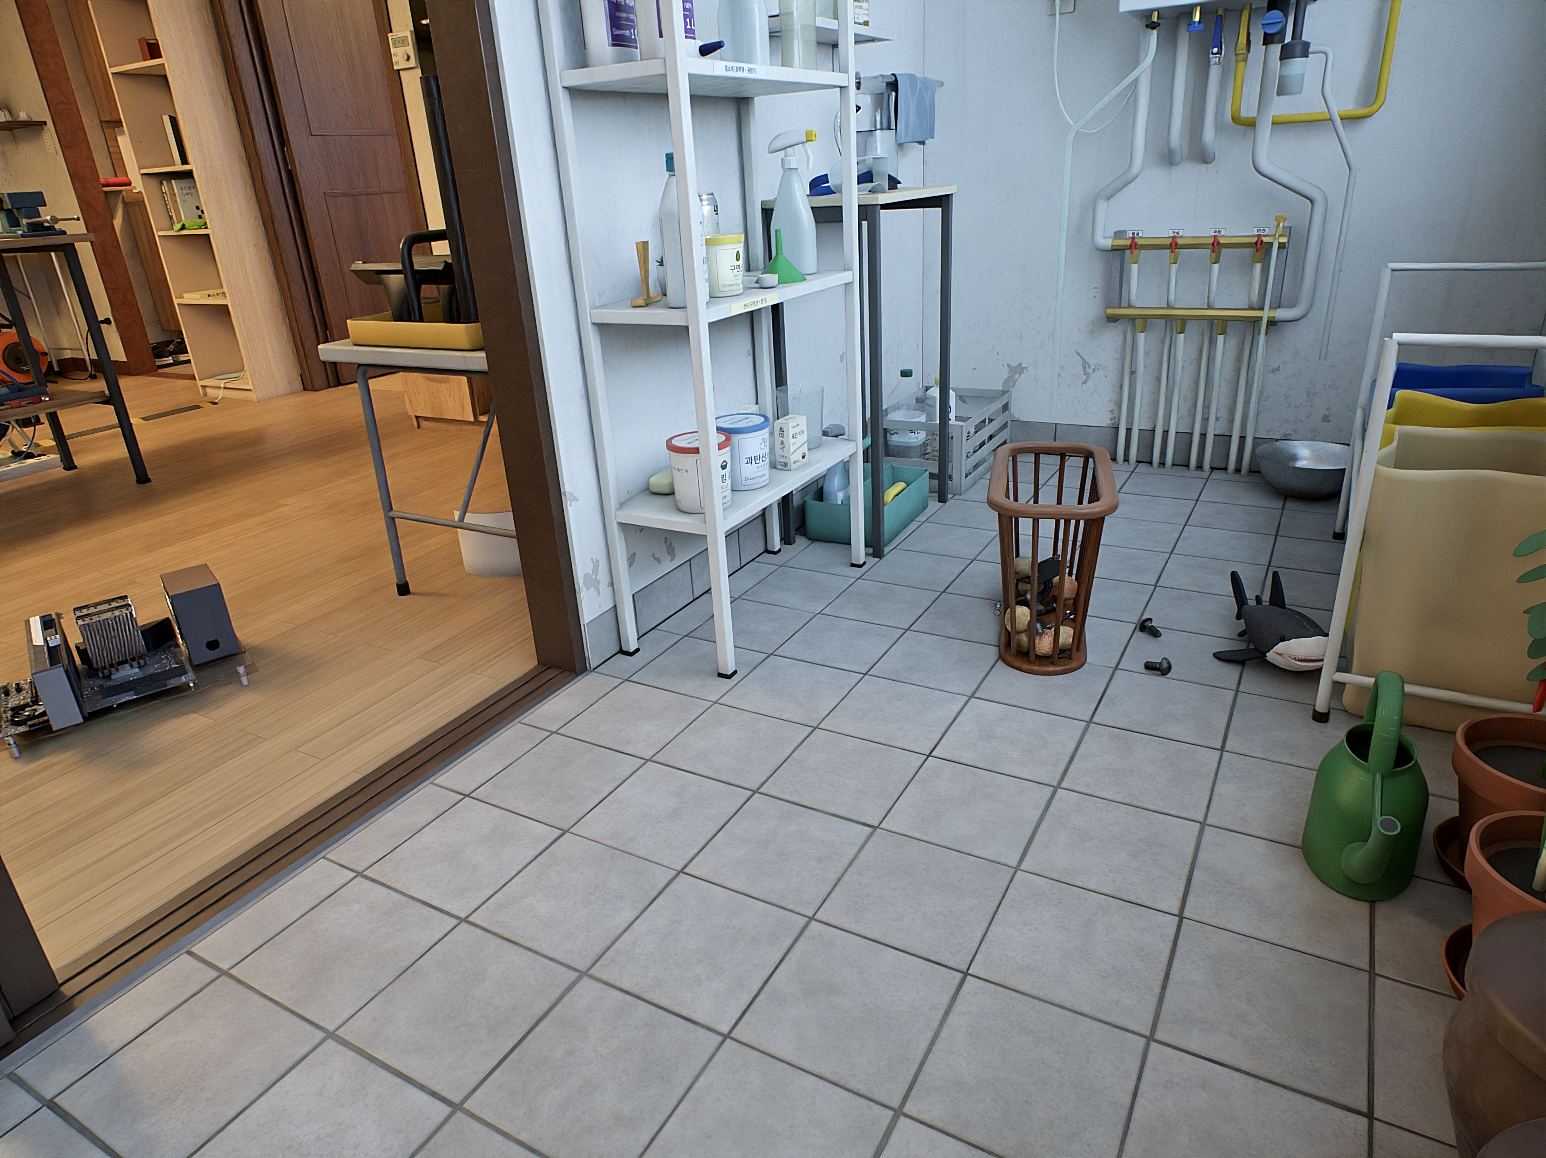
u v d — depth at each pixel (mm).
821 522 2390
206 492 3149
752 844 1348
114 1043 1091
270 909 1282
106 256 5208
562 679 1809
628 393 1823
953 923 1187
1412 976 1072
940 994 1087
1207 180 2516
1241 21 2254
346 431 3842
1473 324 2350
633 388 1833
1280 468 2441
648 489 1892
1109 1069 986
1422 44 2209
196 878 1350
